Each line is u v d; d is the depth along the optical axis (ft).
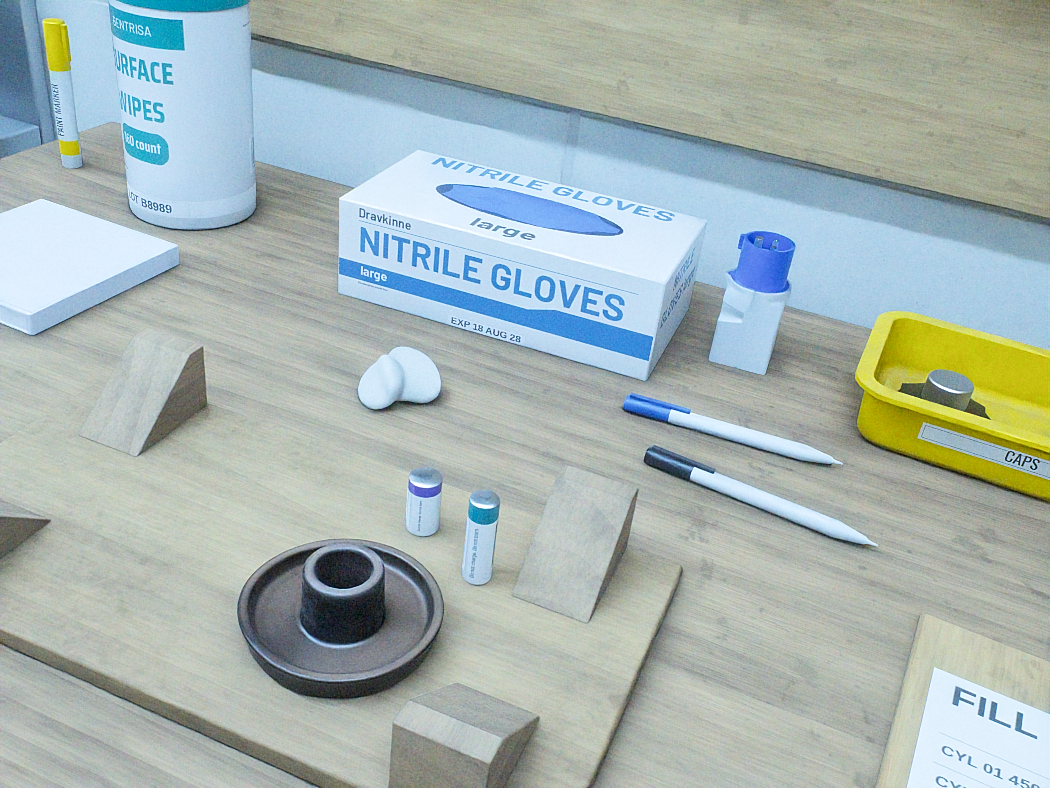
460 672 1.479
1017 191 2.331
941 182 2.386
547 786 1.332
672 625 1.662
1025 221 2.414
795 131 2.465
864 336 2.614
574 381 2.275
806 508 1.912
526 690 1.464
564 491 1.672
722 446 2.118
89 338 2.211
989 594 1.811
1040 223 2.403
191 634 1.486
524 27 2.614
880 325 2.340
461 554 1.694
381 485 1.825
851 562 1.846
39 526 1.633
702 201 2.706
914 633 1.707
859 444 2.181
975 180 2.355
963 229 2.478
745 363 2.390
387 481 1.837
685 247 2.342
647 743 1.457
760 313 2.320
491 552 1.608
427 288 2.402
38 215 2.574
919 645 1.665
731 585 1.759
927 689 1.585
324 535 1.697
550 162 2.829
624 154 2.733
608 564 1.618
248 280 2.515
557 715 1.432
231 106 2.607
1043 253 2.431
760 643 1.649
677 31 2.468
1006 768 1.469
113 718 1.397
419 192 2.451
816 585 1.782
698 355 2.436
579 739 1.401
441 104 2.880
